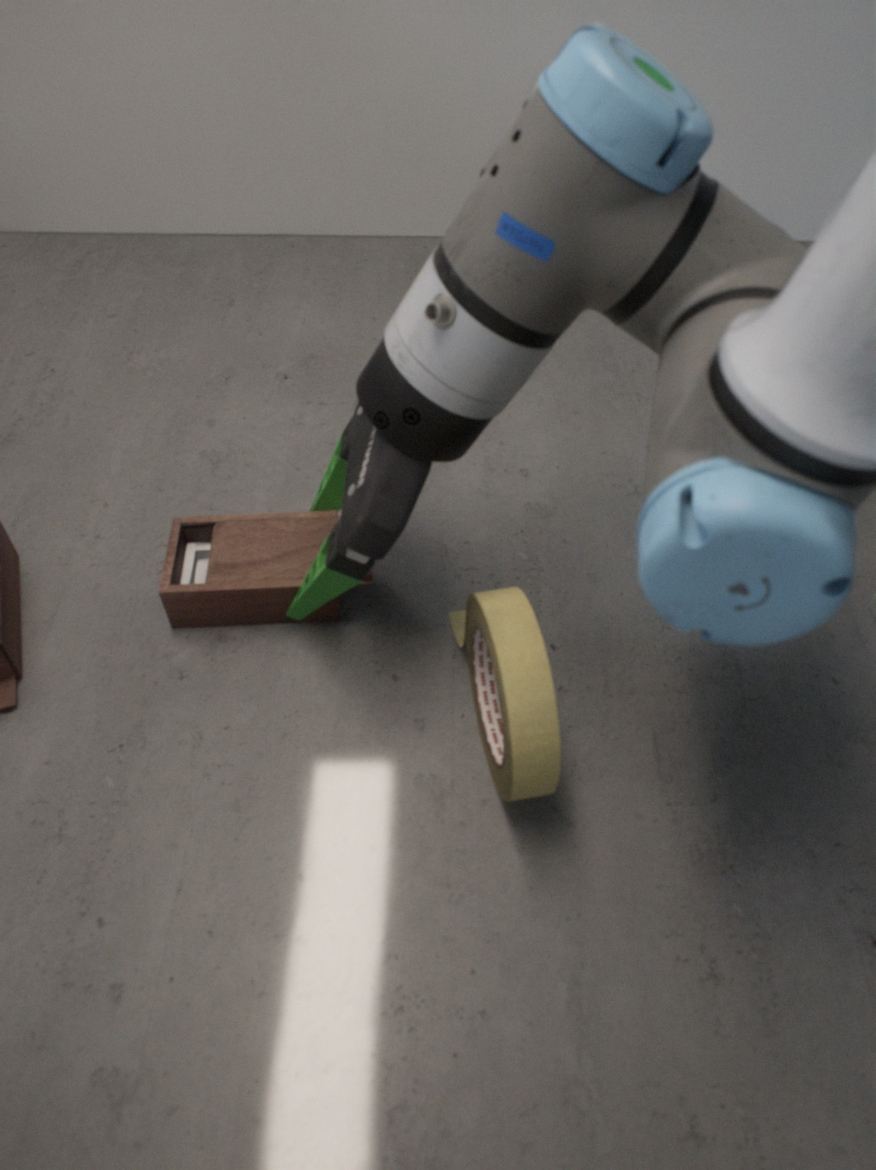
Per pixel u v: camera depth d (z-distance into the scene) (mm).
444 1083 341
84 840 405
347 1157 325
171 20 640
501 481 561
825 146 696
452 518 539
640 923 381
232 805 416
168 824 410
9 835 406
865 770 428
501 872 395
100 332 666
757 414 247
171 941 376
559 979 366
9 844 404
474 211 337
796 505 248
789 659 471
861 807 416
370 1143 328
